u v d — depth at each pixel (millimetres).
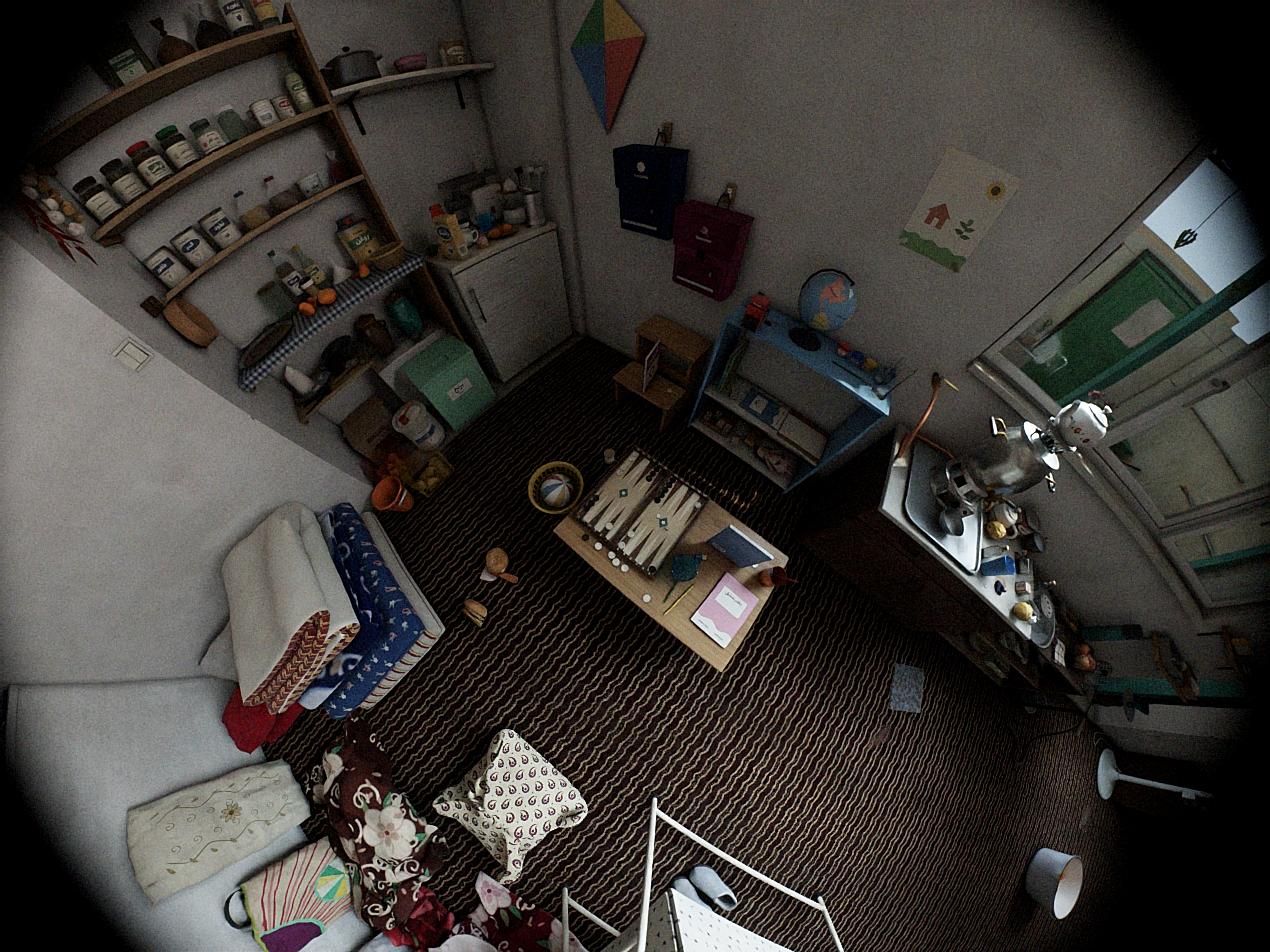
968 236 391
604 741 916
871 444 1070
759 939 318
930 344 649
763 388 1308
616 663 1065
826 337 904
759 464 1430
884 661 992
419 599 1068
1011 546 632
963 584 642
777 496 1405
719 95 508
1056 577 599
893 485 759
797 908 499
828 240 670
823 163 512
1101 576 425
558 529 1031
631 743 912
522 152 1005
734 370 1252
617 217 1097
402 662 913
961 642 909
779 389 1244
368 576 917
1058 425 353
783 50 332
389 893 440
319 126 494
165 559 470
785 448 1478
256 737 598
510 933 469
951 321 558
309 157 547
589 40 488
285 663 513
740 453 1461
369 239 886
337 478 1062
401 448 1441
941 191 369
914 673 939
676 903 391
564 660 1068
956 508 660
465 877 591
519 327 1526
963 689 858
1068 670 455
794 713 933
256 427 660
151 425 353
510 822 627
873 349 811
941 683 896
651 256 1167
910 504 724
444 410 1429
